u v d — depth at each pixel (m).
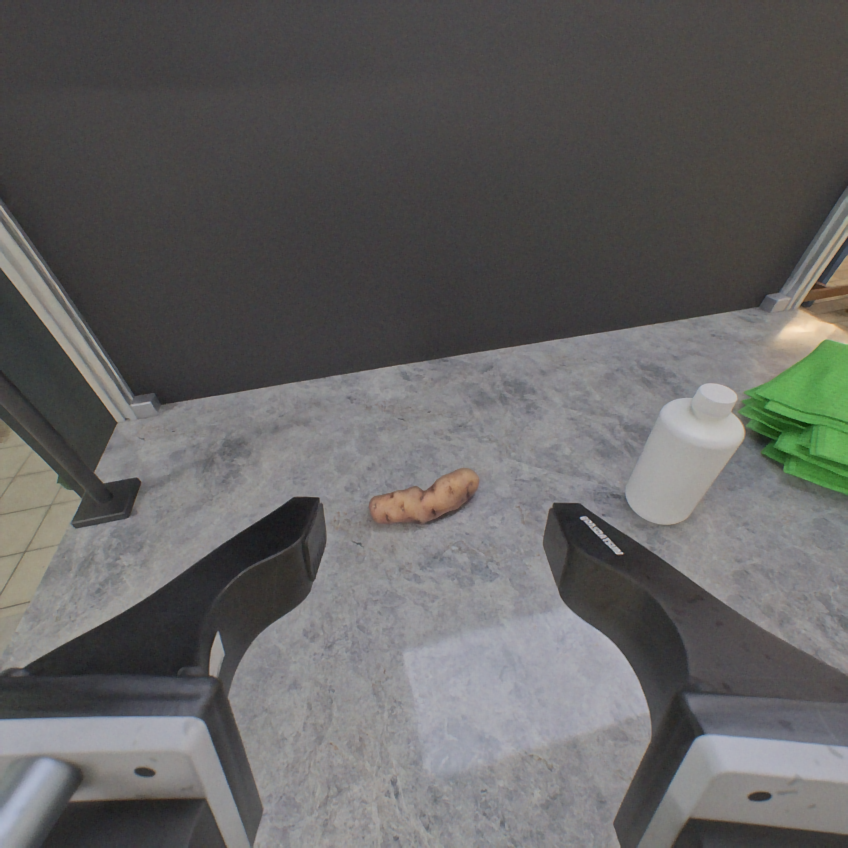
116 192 0.478
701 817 0.061
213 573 0.098
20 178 0.454
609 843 0.289
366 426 0.613
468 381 0.685
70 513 1.517
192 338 0.609
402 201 0.554
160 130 0.452
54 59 0.406
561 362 0.716
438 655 0.379
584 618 0.113
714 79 0.548
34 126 0.431
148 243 0.517
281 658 0.381
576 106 0.528
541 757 0.322
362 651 0.383
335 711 0.349
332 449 0.580
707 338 0.757
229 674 0.098
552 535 0.125
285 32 0.425
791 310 0.820
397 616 0.406
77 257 0.511
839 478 0.485
